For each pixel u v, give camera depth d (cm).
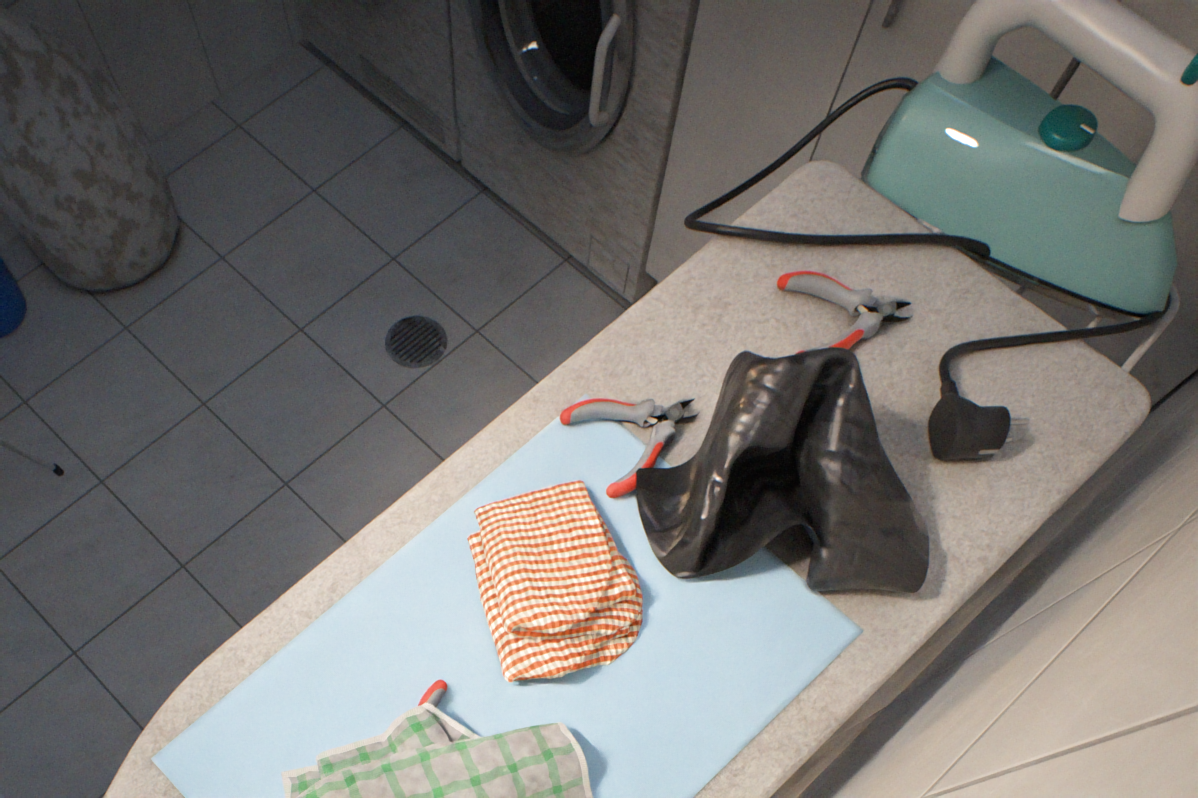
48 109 133.8
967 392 56.5
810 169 61.4
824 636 52.1
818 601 52.7
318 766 48.8
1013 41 87.1
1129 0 79.3
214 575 150.9
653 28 116.0
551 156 149.1
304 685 51.9
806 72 105.5
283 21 177.1
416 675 52.0
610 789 49.9
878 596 52.9
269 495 154.8
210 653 147.1
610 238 152.7
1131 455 82.4
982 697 45.8
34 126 134.3
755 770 50.2
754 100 113.5
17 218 147.3
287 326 164.1
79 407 160.2
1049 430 55.7
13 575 151.5
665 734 50.7
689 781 49.9
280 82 179.8
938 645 80.4
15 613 149.7
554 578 49.8
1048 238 56.8
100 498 155.2
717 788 49.9
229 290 166.5
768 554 53.6
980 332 57.7
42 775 142.1
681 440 55.9
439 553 54.0
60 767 142.4
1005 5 51.0
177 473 156.3
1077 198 54.5
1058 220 55.7
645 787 49.9
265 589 150.0
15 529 153.9
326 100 178.4
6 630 148.9
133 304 166.0
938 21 90.8
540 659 49.2
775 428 46.8
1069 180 54.1
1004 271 59.8
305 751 50.8
